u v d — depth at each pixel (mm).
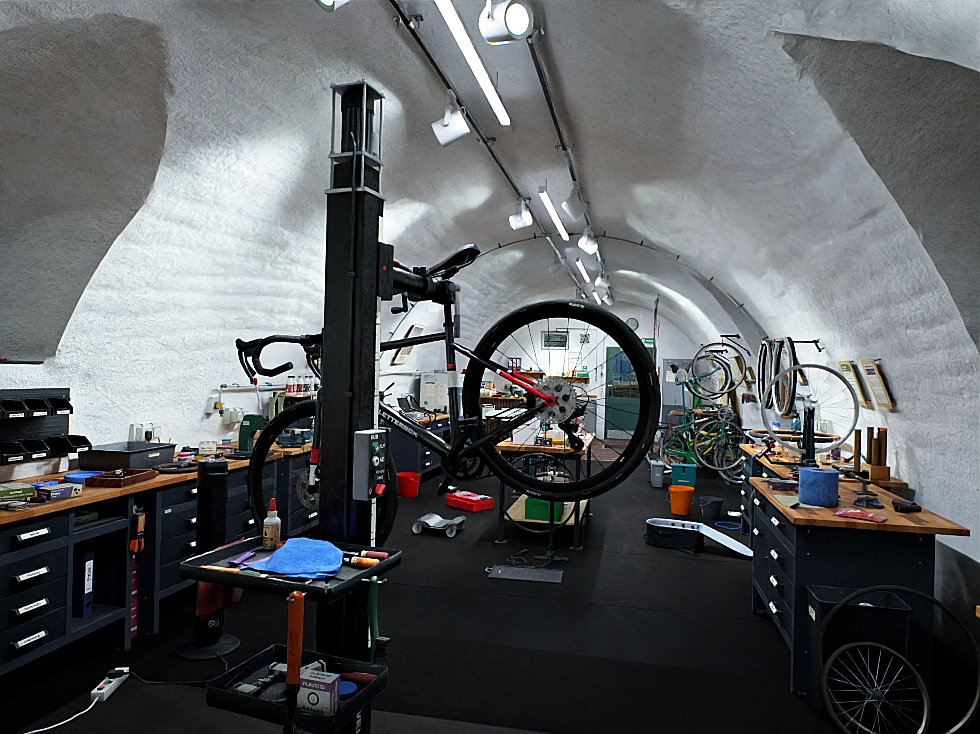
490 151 4591
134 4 2433
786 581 3205
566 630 3713
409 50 3208
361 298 1736
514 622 3812
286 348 5778
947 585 3616
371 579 1466
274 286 5048
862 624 2758
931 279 3013
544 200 5410
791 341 5063
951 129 2534
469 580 4547
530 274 9820
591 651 3443
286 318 5507
